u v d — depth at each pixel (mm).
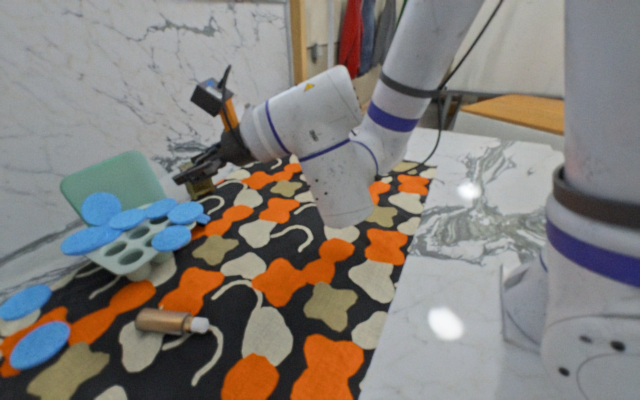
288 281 568
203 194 878
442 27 350
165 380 417
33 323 508
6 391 413
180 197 869
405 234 677
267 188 894
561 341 237
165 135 964
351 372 416
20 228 684
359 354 438
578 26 186
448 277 562
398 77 409
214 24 1024
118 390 408
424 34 361
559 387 256
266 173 985
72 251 543
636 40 158
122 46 779
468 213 741
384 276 569
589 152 203
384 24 2726
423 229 692
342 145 417
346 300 524
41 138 676
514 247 627
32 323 509
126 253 572
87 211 610
